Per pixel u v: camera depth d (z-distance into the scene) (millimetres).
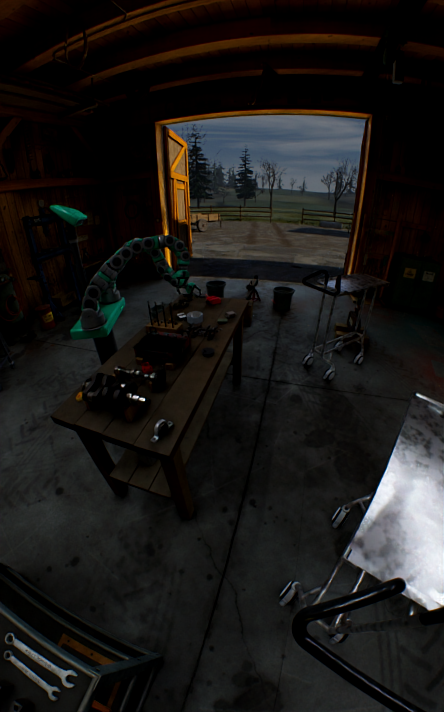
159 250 1764
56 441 1781
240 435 1882
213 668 715
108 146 4180
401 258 3560
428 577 389
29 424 1907
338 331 3048
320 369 2560
